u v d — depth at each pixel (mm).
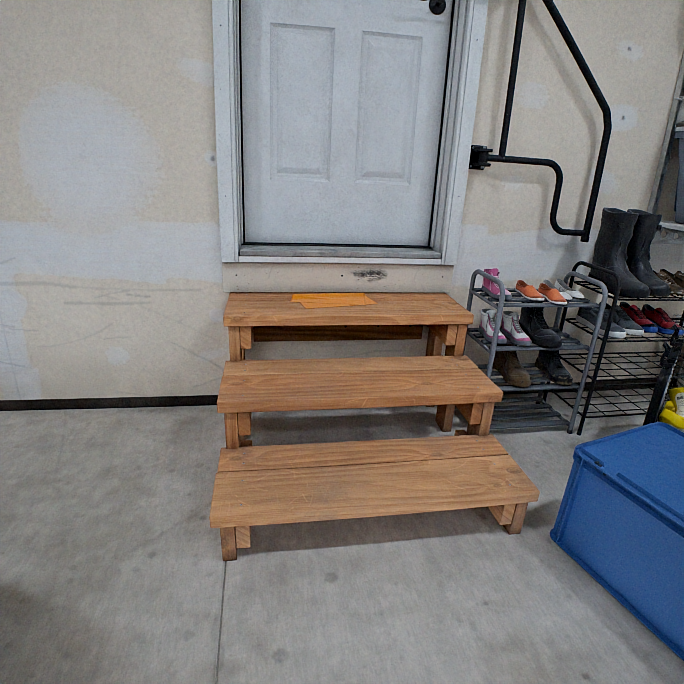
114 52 1449
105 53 1446
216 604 1083
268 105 1669
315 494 1229
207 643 988
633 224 1702
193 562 1197
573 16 1620
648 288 1654
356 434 1821
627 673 948
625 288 1671
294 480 1280
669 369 1441
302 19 1579
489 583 1175
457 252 1864
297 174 1785
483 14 1546
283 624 1043
